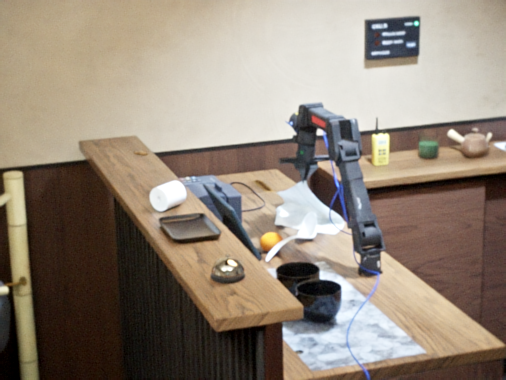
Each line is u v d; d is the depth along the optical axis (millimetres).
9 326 4027
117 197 3622
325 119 3523
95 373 4538
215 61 4342
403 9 4518
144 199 3529
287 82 4453
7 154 4199
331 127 3450
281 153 4525
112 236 4406
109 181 3724
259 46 4379
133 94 4281
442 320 3091
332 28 4449
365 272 3403
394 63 4568
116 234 4295
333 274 3420
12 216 4144
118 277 4350
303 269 3278
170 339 3666
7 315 3954
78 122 4246
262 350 2748
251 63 4388
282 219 3859
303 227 3728
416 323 3076
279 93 4455
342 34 4468
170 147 4380
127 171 3820
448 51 4626
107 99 4256
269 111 4463
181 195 3436
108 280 4449
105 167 3870
